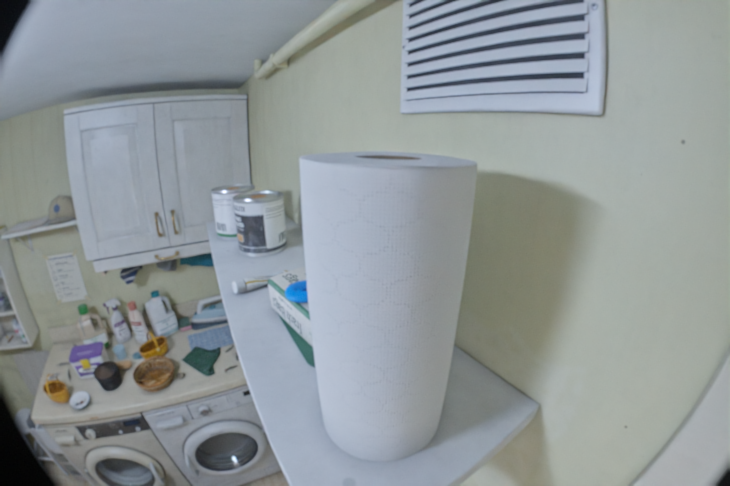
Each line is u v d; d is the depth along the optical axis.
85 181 0.884
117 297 1.291
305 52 0.606
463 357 0.329
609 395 0.197
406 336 0.165
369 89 0.423
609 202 0.191
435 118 0.325
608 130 0.182
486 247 0.295
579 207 0.211
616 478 0.180
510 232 0.269
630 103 0.164
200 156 1.153
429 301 0.163
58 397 0.713
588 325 0.214
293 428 0.230
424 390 0.187
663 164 0.153
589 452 0.209
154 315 1.289
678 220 0.150
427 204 0.144
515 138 0.249
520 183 0.253
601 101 0.176
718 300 0.126
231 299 0.427
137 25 0.418
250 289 0.450
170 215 1.136
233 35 0.601
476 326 0.321
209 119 1.138
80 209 0.891
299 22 0.561
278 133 0.848
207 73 0.976
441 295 0.167
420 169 0.138
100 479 0.769
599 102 0.177
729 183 0.116
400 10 0.338
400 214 0.143
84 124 0.825
